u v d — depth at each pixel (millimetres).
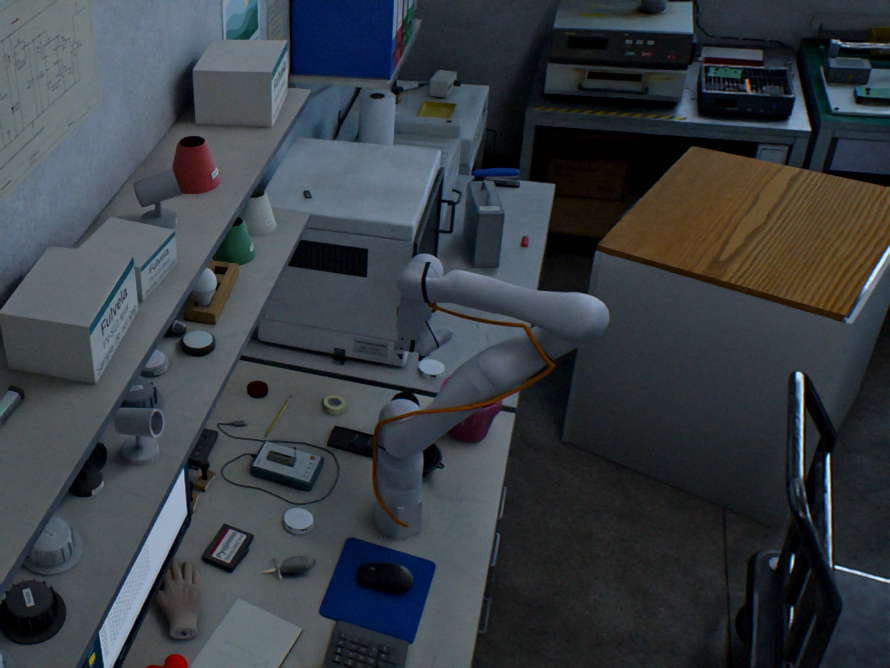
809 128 3616
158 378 2087
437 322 2937
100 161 1997
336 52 3071
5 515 1376
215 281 2194
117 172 2079
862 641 2434
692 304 2961
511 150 4925
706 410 3069
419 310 2221
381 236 2604
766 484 3035
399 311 2277
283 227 2508
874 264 2840
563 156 4339
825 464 2385
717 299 2903
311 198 2723
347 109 4033
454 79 3948
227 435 2663
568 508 3246
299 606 2191
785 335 2812
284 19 3039
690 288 2945
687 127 3780
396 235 2582
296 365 2863
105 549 1727
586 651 2824
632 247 3056
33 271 1676
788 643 2322
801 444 2120
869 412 3413
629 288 3078
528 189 3472
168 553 2177
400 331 2301
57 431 1503
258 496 2471
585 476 3347
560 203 4394
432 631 2097
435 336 2260
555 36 3991
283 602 2205
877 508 3089
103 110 1977
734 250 2978
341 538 2330
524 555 3119
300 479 2458
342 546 2310
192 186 2038
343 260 2688
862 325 2873
